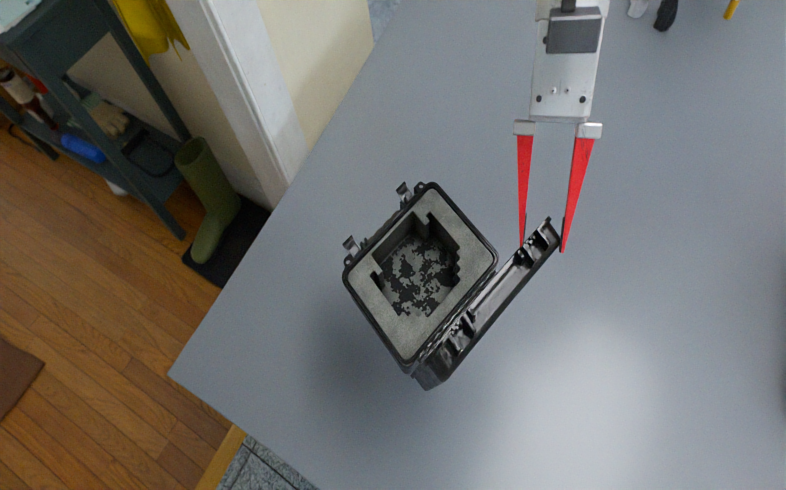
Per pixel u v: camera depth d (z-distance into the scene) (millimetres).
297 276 991
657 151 1017
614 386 817
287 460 828
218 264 1905
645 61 1132
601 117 1077
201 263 1877
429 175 1067
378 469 802
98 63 1972
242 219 1992
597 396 813
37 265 2010
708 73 1090
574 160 486
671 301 871
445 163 1077
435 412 831
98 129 1557
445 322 654
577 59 449
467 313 480
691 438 772
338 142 1147
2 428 1720
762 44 1105
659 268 901
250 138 1259
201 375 919
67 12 1406
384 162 1101
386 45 1281
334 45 1382
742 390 796
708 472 751
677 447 769
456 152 1087
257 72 1112
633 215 957
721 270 887
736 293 866
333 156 1129
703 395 798
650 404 799
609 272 909
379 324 660
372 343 902
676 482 749
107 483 1588
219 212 1887
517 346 865
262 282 995
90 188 2167
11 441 1695
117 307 1877
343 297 955
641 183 988
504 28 1249
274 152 1250
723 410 786
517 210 996
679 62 1116
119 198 2124
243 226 1975
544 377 835
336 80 1442
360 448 820
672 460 762
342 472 807
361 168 1102
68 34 1423
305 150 1369
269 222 1063
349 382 874
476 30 1260
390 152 1113
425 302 722
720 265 891
